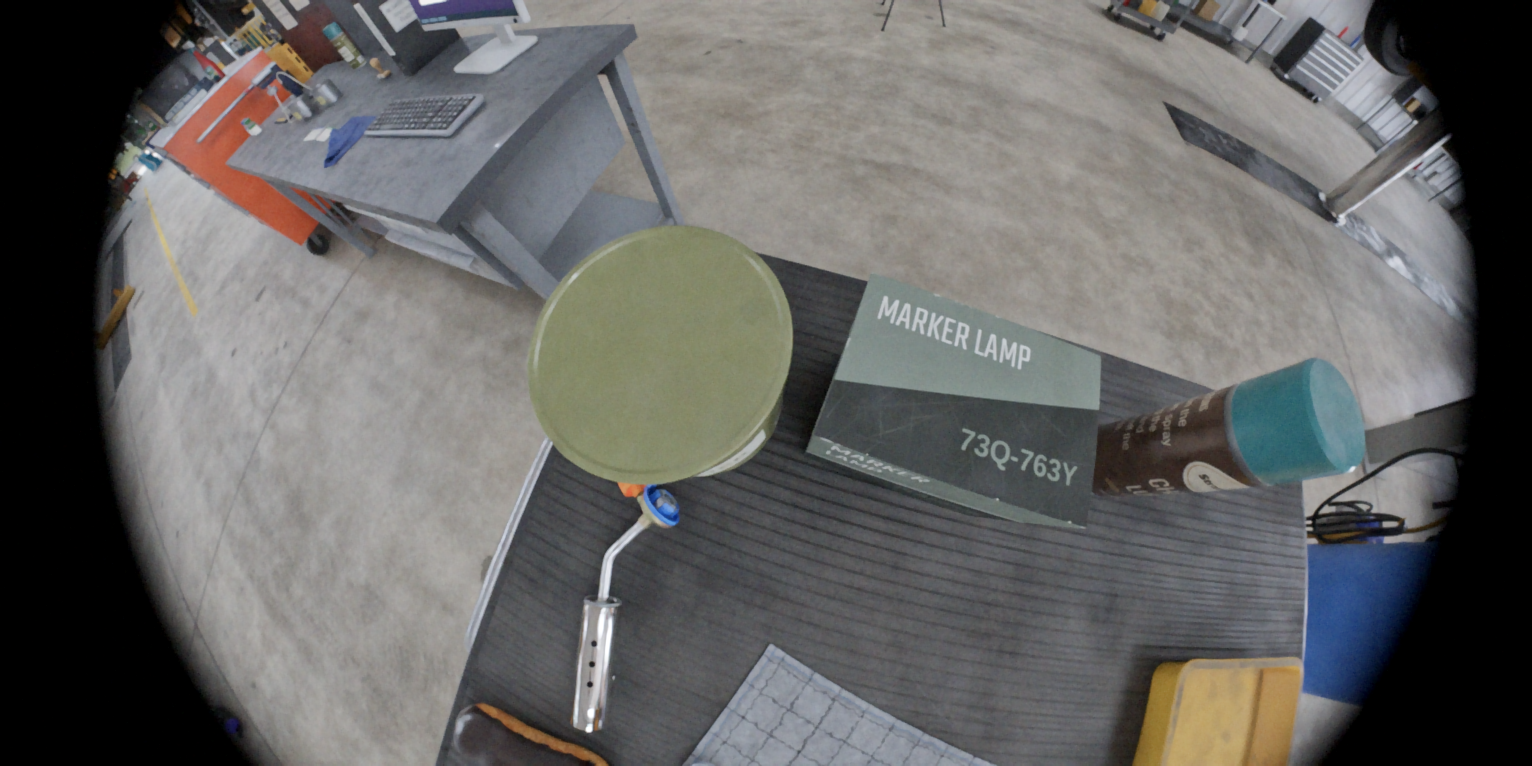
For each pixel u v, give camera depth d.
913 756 0.193
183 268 1.853
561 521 0.274
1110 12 3.263
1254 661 0.159
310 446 1.182
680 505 0.282
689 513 0.279
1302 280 1.528
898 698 0.215
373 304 1.525
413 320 1.475
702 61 2.328
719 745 0.200
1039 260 1.561
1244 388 0.147
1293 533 0.228
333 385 1.322
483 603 0.297
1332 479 0.998
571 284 0.218
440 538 1.068
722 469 0.253
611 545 0.267
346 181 0.605
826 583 0.256
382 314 1.496
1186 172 1.908
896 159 1.839
